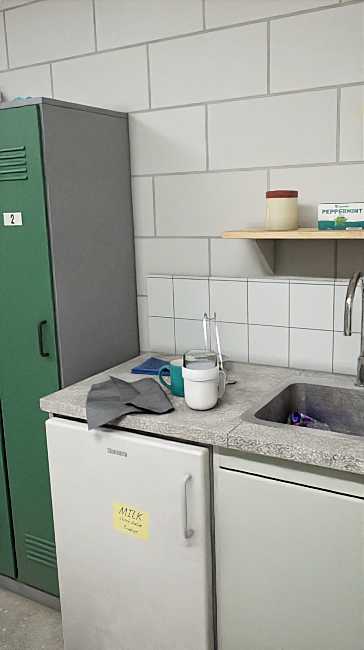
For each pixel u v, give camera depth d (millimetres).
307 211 1863
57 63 2241
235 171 1960
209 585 1566
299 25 1768
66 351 1922
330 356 1904
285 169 1873
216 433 1453
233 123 1931
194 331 2147
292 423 1736
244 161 1937
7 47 2349
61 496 1761
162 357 2166
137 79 2080
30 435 2024
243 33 1858
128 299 2209
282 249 1929
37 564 2136
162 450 1534
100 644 1799
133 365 2072
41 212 1807
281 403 1736
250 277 2005
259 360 2036
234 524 1497
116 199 2099
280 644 1496
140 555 1644
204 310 2109
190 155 2032
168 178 2093
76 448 1691
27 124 1768
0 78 2398
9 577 2267
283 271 1941
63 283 1886
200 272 2100
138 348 2292
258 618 1515
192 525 1531
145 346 2285
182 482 1476
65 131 1843
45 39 2248
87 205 1962
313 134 1808
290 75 1809
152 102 2068
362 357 1738
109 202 2065
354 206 1658
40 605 2195
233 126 1933
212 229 2043
